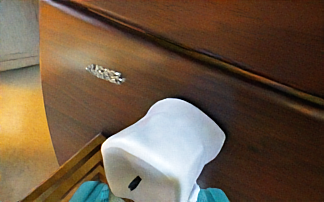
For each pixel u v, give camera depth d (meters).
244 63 0.130
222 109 0.152
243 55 0.128
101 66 0.205
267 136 0.143
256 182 0.165
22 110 0.701
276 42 0.116
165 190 0.122
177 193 0.116
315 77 0.114
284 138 0.138
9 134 0.612
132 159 0.114
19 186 0.498
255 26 0.118
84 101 0.250
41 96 0.780
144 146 0.112
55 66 0.249
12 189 0.491
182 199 0.117
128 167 0.135
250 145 0.153
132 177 0.141
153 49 0.163
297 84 0.121
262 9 0.113
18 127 0.639
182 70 0.156
